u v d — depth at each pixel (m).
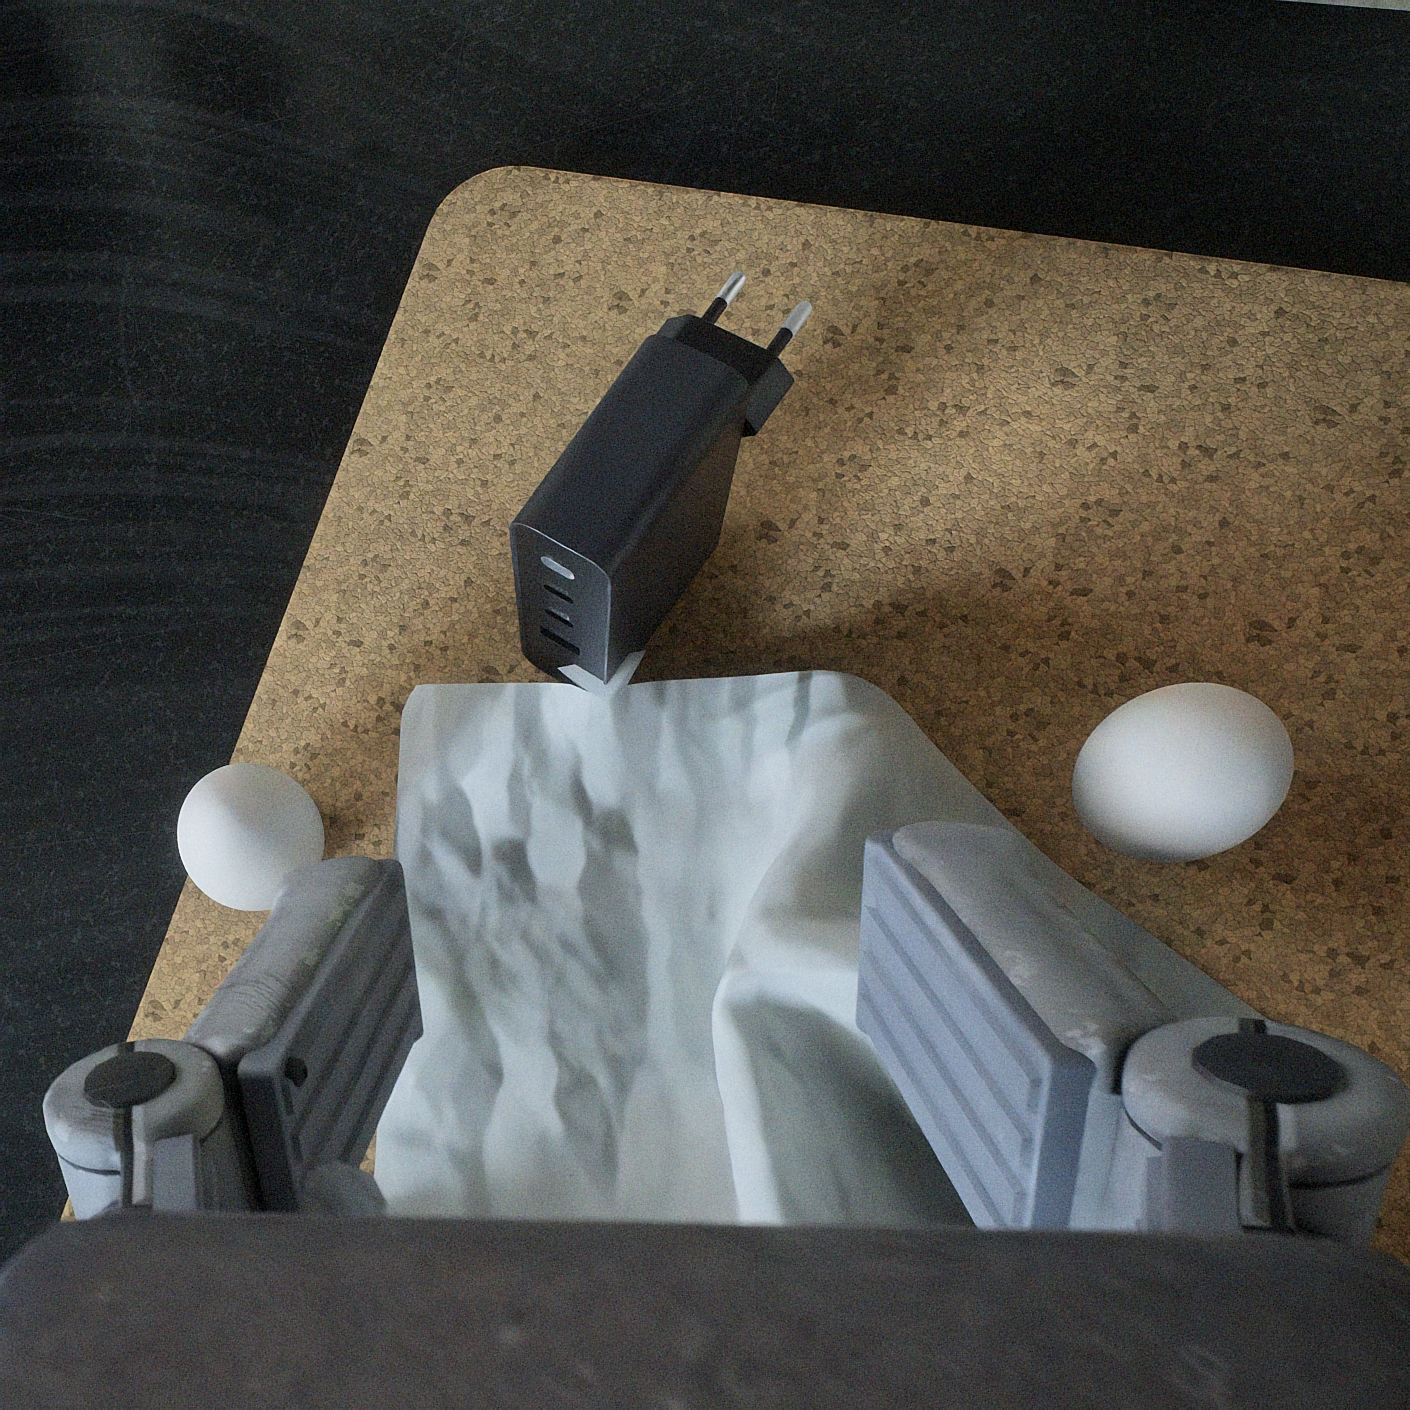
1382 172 0.352
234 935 0.385
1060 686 0.343
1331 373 0.342
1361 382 0.339
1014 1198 0.094
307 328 0.424
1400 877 0.316
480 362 0.401
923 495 0.361
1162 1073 0.083
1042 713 0.343
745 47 0.405
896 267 0.375
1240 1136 0.077
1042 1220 0.094
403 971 0.139
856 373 0.372
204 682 0.408
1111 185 0.369
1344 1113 0.077
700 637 0.369
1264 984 0.319
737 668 0.364
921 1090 0.114
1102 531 0.348
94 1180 0.100
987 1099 0.097
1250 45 0.367
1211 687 0.289
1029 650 0.347
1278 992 0.318
